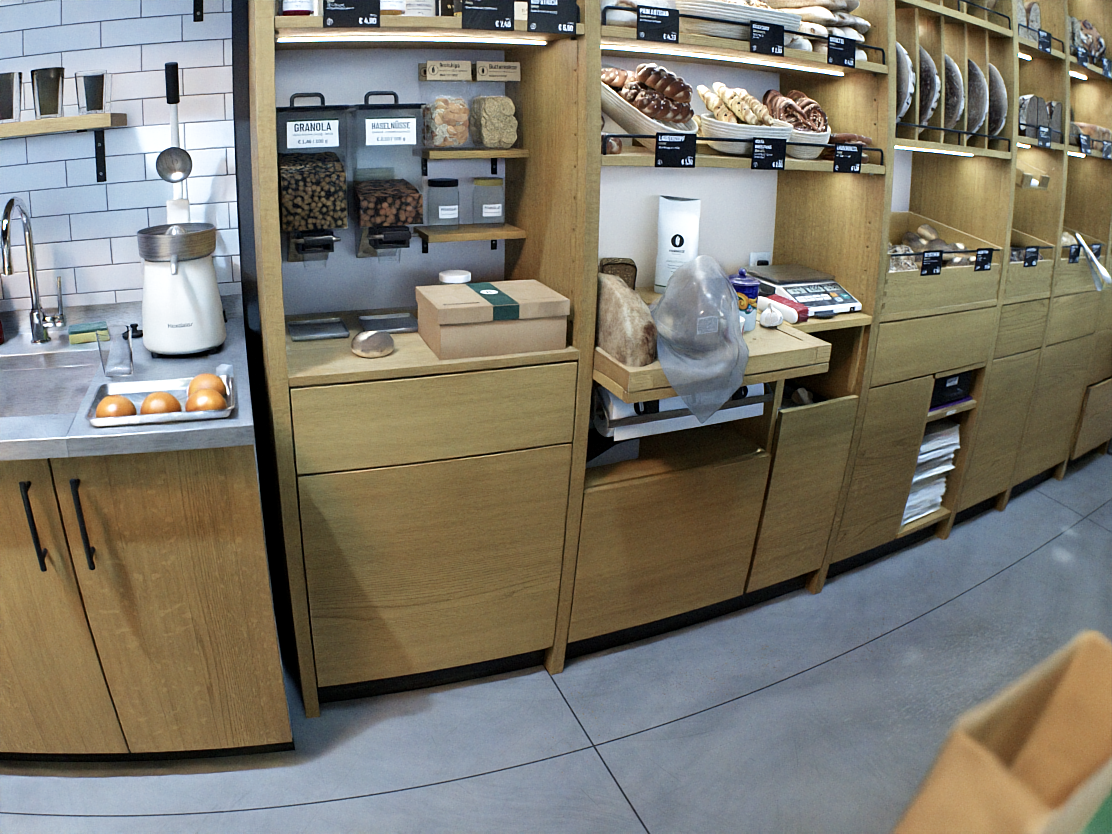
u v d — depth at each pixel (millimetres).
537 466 1611
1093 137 1980
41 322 1638
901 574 2007
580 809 1337
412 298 1943
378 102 1802
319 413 1465
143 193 1734
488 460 1578
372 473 1523
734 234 2130
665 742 1507
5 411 1583
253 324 1883
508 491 1609
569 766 1468
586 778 1426
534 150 1717
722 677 1704
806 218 2009
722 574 1849
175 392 1349
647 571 1773
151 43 1651
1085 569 1753
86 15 1595
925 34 1720
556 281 1658
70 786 1345
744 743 1458
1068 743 252
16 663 1258
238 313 1851
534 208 1749
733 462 1760
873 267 1751
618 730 1567
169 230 1542
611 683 1739
